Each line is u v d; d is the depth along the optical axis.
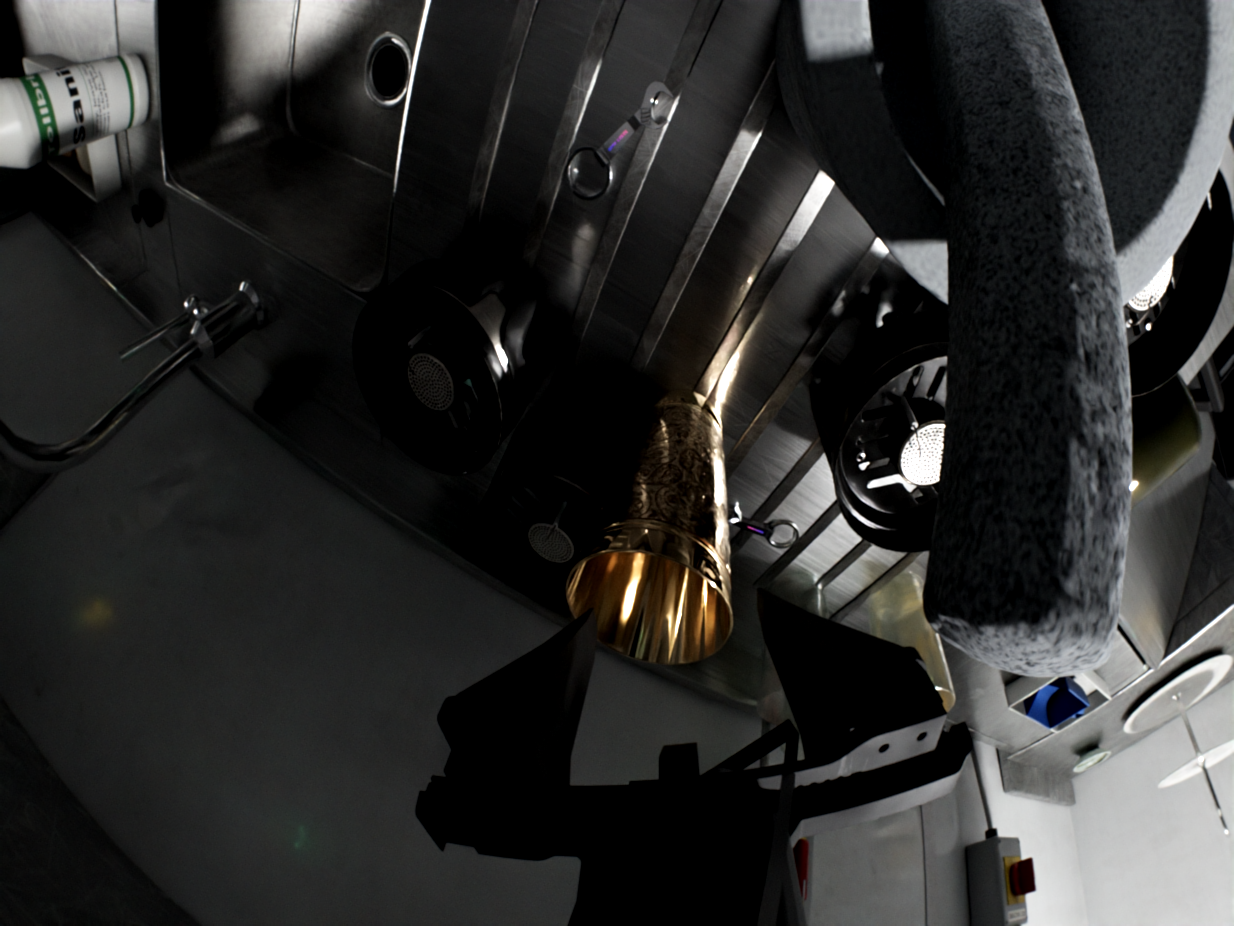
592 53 0.198
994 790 0.544
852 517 0.256
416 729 0.313
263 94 0.363
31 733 0.110
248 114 0.357
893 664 0.100
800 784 0.097
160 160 0.266
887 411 0.259
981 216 0.061
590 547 0.209
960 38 0.071
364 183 0.435
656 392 0.321
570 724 0.148
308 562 0.343
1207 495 0.340
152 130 0.244
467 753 0.117
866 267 0.232
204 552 0.287
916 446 0.218
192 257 0.338
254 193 0.336
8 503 0.151
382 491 0.402
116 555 0.227
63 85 0.125
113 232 0.338
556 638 0.157
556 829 0.106
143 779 0.162
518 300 0.272
